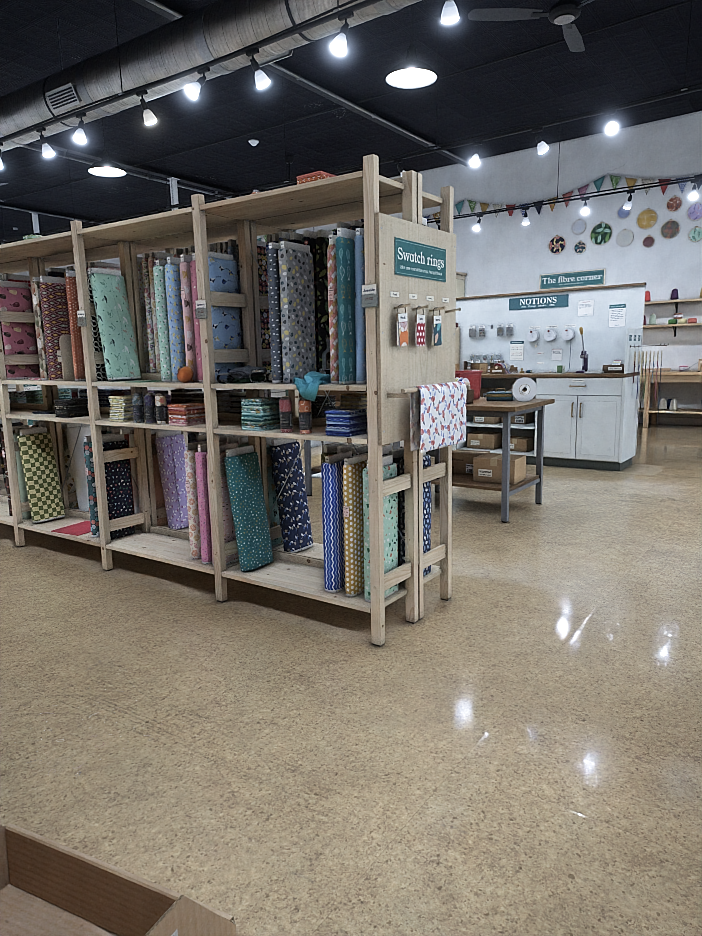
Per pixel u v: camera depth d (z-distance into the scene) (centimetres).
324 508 272.5
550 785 176.6
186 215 291.2
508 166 1061.8
